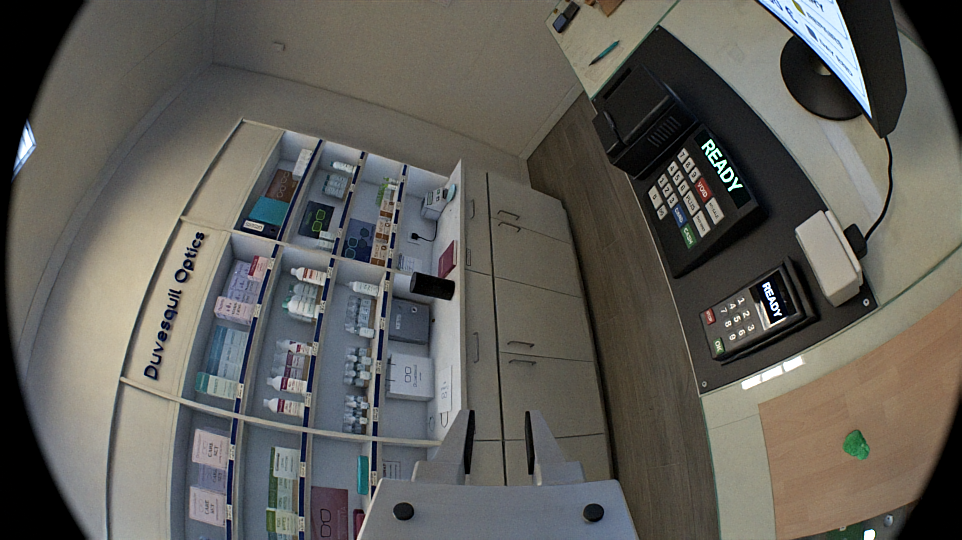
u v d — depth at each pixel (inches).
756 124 17.15
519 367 59.76
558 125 112.29
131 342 32.02
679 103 20.21
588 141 94.86
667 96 19.65
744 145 18.03
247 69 81.66
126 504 19.82
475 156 114.07
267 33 73.40
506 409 54.11
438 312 69.07
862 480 6.97
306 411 43.72
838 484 8.11
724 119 19.64
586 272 84.47
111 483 19.73
